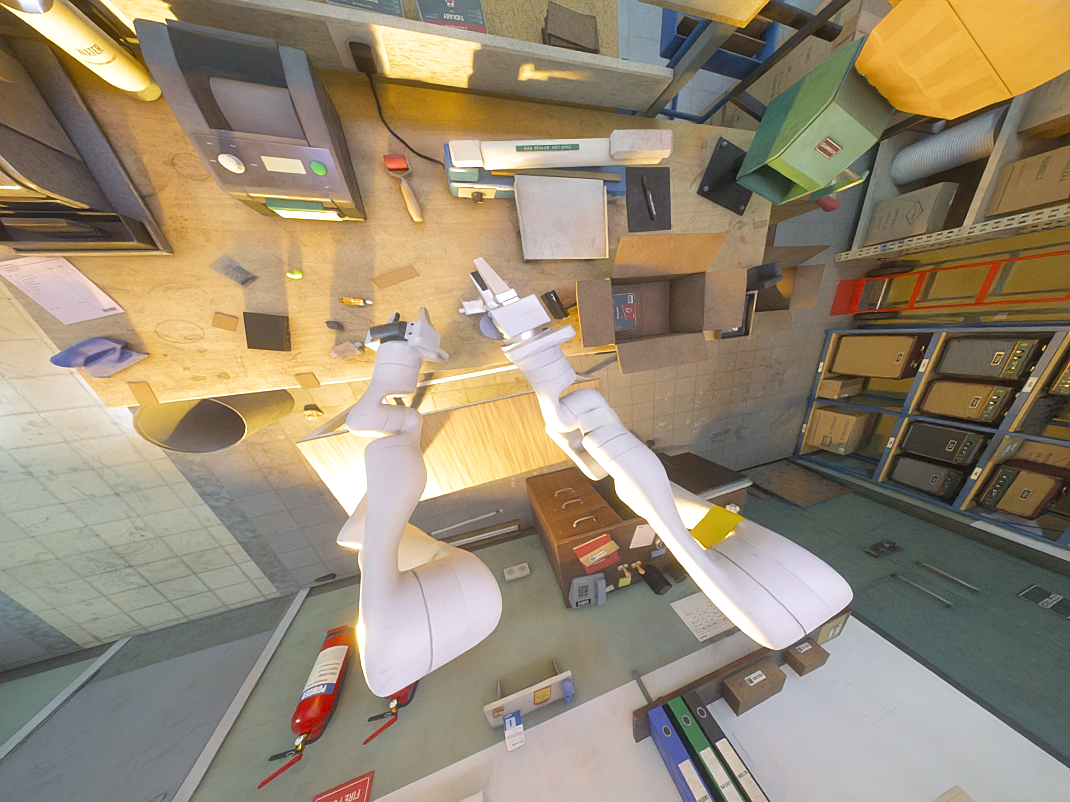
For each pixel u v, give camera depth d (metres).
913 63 0.476
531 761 1.029
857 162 1.950
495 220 0.698
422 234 0.664
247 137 0.438
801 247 1.264
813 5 1.520
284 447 1.520
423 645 0.201
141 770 1.092
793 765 0.969
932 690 1.124
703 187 0.817
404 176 0.606
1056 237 1.685
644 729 1.025
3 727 1.261
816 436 2.762
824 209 0.838
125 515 1.415
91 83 0.462
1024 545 1.718
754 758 0.992
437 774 1.017
